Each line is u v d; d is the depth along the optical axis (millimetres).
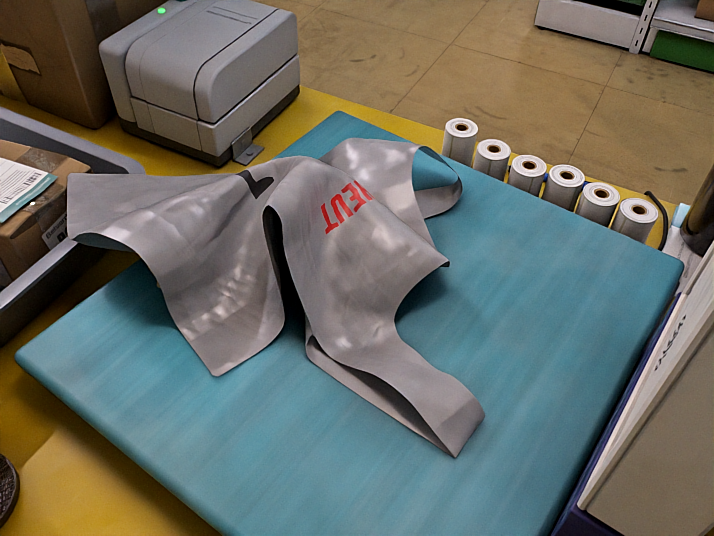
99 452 537
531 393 520
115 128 843
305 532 442
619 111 2196
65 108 834
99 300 577
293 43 829
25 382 581
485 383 525
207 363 531
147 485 518
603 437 450
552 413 508
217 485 463
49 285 615
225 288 573
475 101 2220
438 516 451
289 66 841
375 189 632
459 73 2342
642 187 1926
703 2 2261
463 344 552
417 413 504
